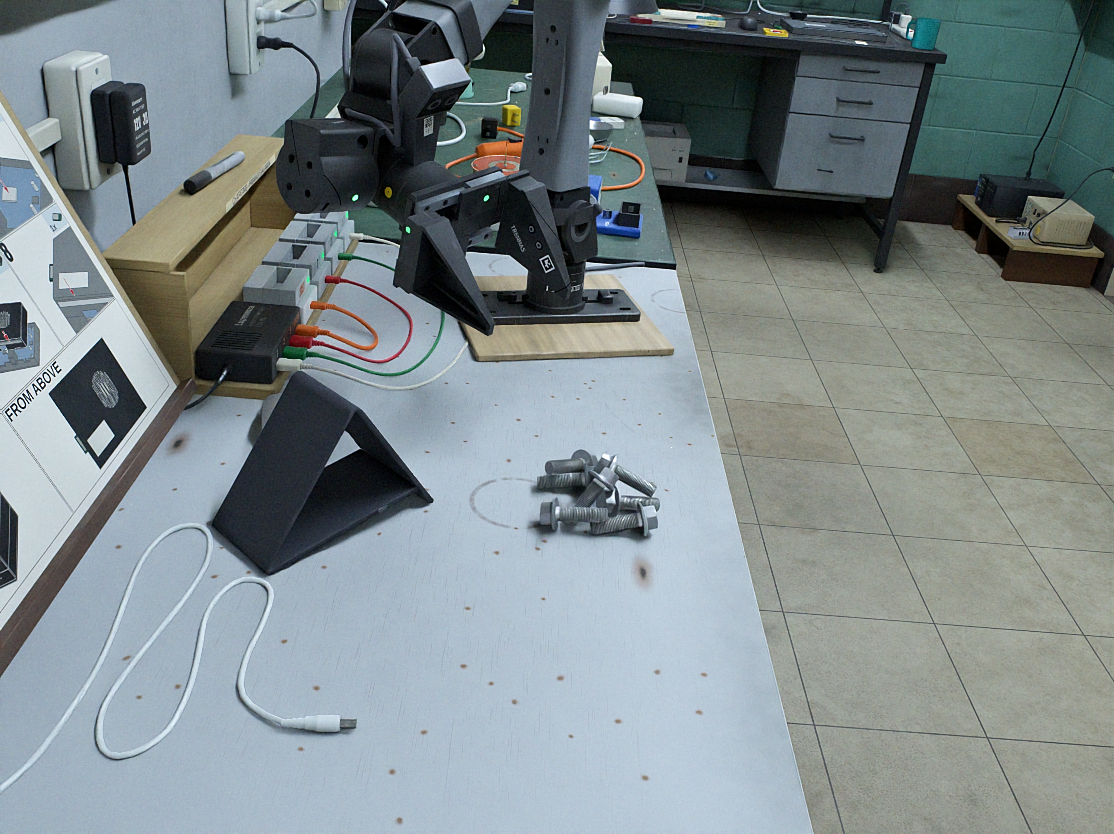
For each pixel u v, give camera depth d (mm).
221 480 852
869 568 2211
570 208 1096
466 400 1009
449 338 1129
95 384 818
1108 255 3843
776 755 643
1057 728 1838
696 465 941
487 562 788
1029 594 2180
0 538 669
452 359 1085
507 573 778
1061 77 4177
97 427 803
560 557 801
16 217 789
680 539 837
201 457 879
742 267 3776
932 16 4073
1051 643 2045
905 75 3512
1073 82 4185
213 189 1095
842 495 2459
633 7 1322
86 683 640
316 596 736
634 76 4191
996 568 2253
